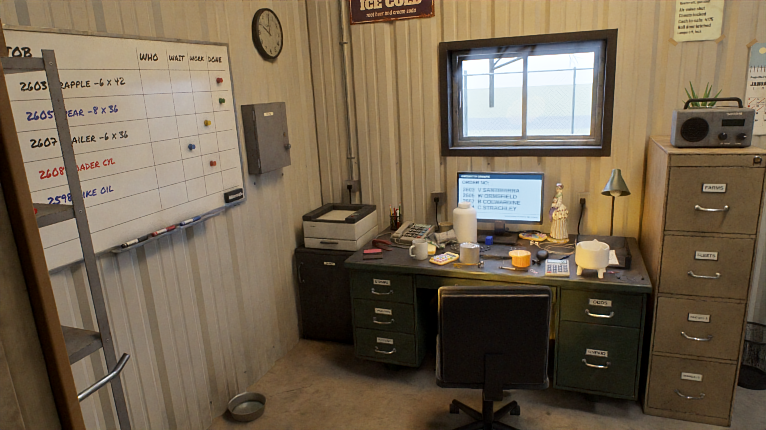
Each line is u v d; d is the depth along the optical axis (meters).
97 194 1.923
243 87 2.796
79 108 1.836
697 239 2.237
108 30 1.951
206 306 2.556
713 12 2.553
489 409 2.330
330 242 3.205
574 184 3.013
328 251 3.218
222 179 2.608
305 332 3.446
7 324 0.162
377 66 3.259
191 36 2.373
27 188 0.162
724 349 2.311
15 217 0.162
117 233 2.017
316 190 3.594
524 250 2.723
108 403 2.031
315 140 3.548
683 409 2.447
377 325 2.845
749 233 2.158
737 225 2.166
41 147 1.710
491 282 2.535
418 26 3.106
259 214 2.993
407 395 2.793
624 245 2.737
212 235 2.577
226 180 2.638
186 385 2.443
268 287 3.112
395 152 3.388
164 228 2.245
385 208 3.495
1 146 0.155
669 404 2.465
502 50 3.078
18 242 0.164
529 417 2.554
